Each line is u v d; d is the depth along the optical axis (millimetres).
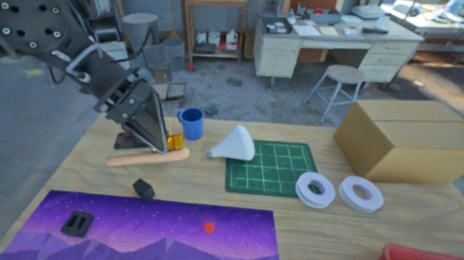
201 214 539
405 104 619
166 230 509
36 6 193
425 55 2694
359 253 476
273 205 559
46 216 534
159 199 568
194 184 605
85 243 487
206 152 660
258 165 653
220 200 569
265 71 2272
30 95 2402
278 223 524
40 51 194
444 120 566
